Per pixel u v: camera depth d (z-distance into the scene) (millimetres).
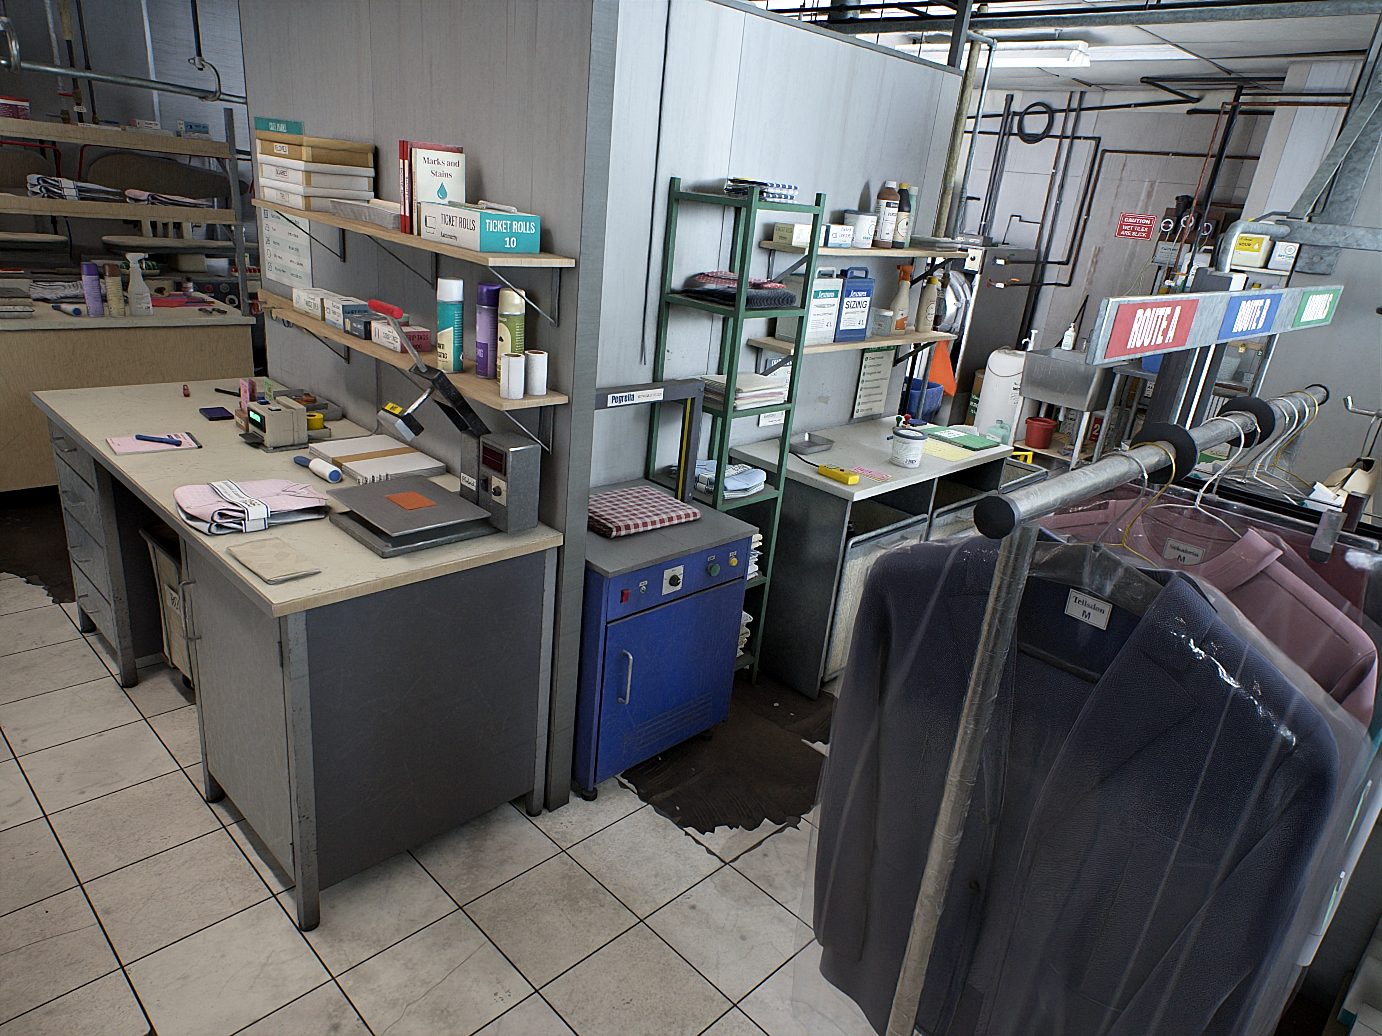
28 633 3360
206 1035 1967
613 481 3142
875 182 3649
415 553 2188
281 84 3033
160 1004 2025
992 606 794
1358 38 4923
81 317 4217
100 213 4099
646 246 2909
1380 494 2068
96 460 2814
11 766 2691
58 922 2201
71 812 2539
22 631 3369
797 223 3256
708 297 2935
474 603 2273
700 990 2189
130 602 3017
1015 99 8314
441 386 2195
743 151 3079
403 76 2523
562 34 2047
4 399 4074
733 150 3045
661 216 2914
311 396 3206
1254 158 7089
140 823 2523
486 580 2277
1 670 3130
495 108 2265
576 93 2051
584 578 2529
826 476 3285
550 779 2682
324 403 3195
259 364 7461
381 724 2191
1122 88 7505
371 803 2248
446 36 2350
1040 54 5370
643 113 2737
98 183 6071
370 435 2993
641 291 2955
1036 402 7145
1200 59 5947
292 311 2932
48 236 5830
